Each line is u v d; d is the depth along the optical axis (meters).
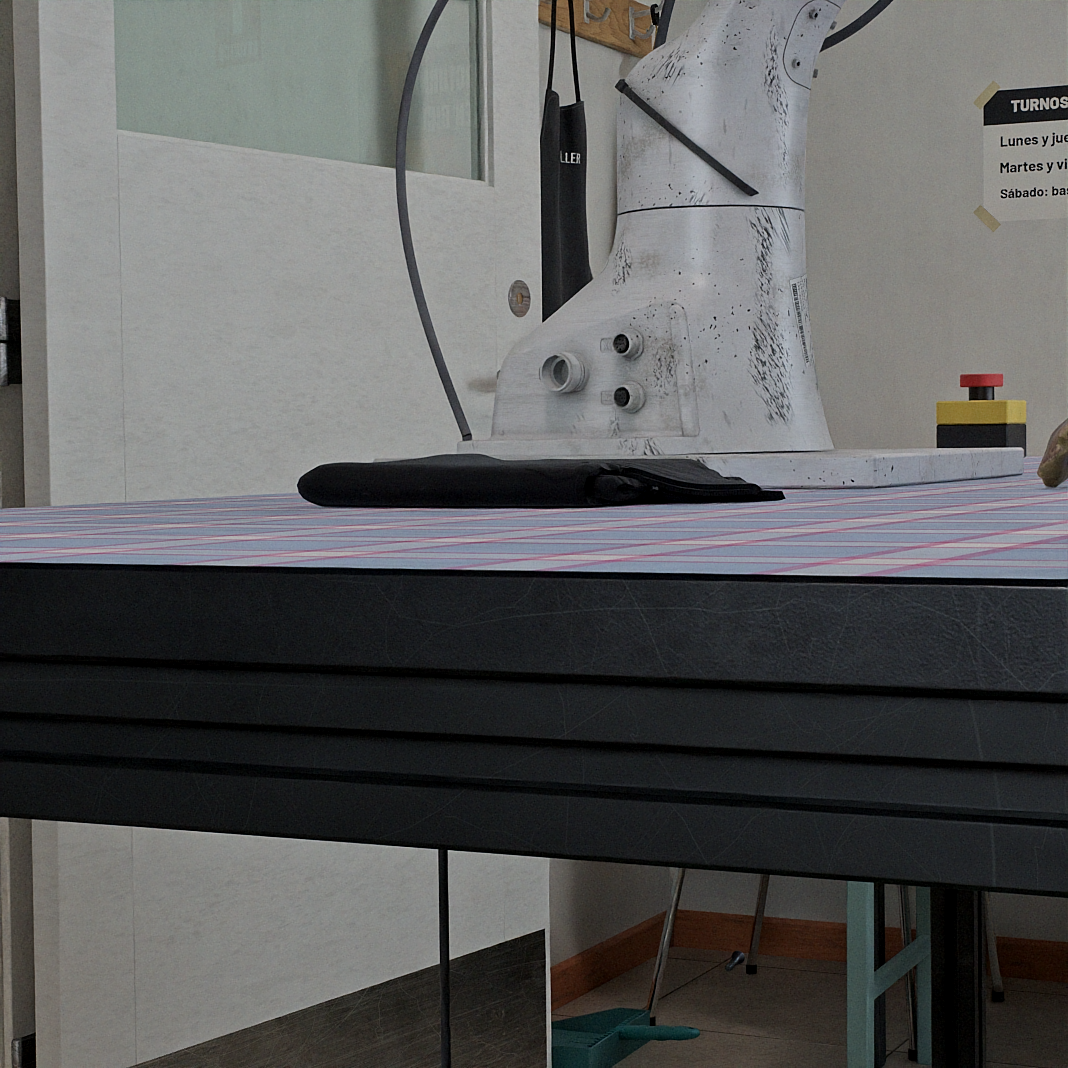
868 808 0.524
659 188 1.350
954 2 4.032
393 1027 3.062
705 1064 3.524
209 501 1.136
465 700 0.566
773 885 4.246
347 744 0.593
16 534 0.783
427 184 3.100
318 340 2.916
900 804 0.529
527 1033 3.322
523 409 1.396
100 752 0.626
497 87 3.231
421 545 0.671
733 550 0.622
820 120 4.144
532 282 3.309
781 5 1.333
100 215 2.598
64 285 2.554
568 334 1.375
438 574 0.557
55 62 2.539
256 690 0.592
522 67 3.281
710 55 1.335
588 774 0.563
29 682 0.623
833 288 4.147
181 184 2.706
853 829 0.524
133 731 0.621
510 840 0.562
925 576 0.505
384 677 0.576
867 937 3.157
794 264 1.364
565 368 1.377
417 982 3.104
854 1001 3.164
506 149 3.251
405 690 0.573
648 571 0.536
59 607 0.605
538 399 1.389
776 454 1.277
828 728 0.526
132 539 0.734
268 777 0.592
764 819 0.534
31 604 0.609
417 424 3.088
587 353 1.368
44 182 2.528
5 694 0.627
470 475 0.984
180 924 2.722
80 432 2.577
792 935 4.223
